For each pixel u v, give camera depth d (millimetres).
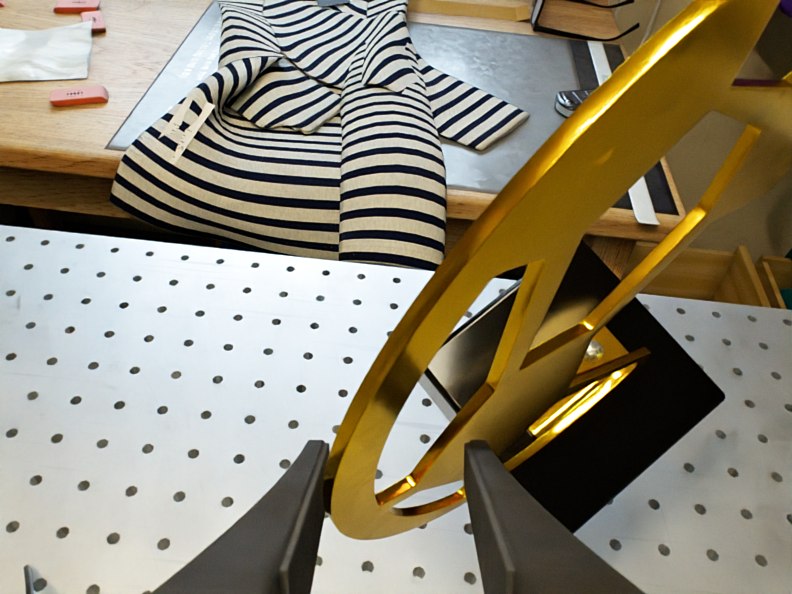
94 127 679
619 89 79
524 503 107
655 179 682
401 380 99
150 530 326
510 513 103
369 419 102
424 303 88
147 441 361
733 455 380
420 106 701
